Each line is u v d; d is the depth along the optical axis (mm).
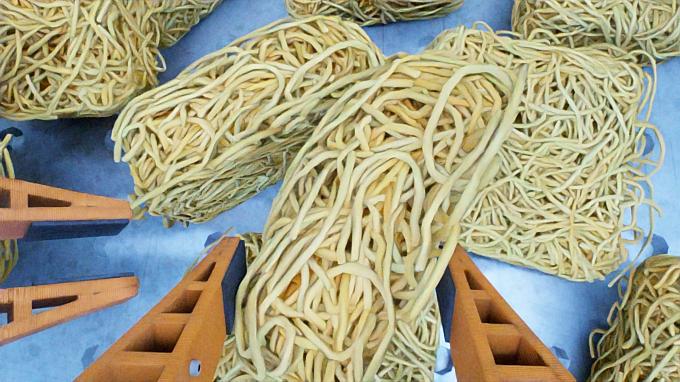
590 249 212
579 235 212
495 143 110
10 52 206
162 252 245
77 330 237
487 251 214
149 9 218
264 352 116
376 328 112
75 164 254
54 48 209
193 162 164
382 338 113
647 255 260
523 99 217
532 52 219
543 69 220
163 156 164
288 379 115
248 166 183
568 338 239
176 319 96
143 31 219
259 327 116
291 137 177
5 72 213
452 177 115
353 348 107
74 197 111
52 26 203
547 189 214
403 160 121
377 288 115
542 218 214
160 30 253
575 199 213
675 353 185
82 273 243
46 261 244
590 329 240
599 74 219
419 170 120
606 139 216
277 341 116
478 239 213
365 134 126
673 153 259
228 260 116
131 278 112
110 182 252
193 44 269
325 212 118
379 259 115
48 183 252
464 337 98
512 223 212
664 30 226
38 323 99
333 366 110
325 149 134
